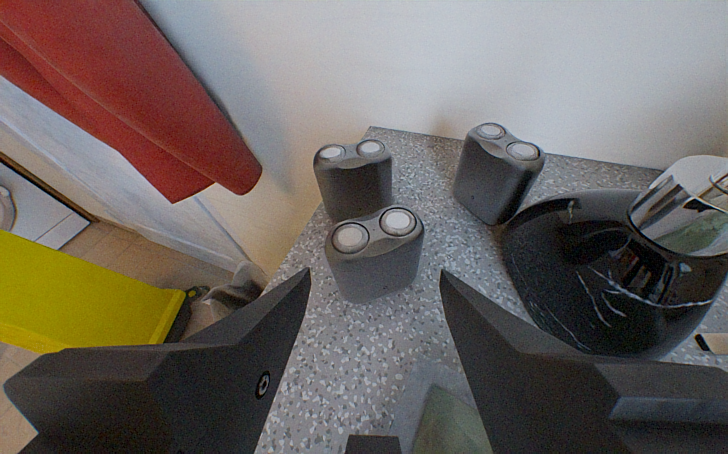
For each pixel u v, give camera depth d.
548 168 0.256
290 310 0.102
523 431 0.067
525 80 0.231
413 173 0.267
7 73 0.316
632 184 0.235
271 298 0.094
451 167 0.268
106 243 1.430
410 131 0.313
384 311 0.184
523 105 0.247
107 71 0.226
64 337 0.710
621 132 0.234
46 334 0.676
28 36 0.198
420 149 0.289
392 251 0.140
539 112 0.246
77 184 1.055
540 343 0.070
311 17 0.257
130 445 0.051
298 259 0.216
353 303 0.180
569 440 0.052
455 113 0.276
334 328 0.180
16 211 1.240
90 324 0.768
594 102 0.225
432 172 0.265
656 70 0.196
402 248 0.141
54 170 1.059
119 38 0.233
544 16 0.196
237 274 0.687
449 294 0.108
